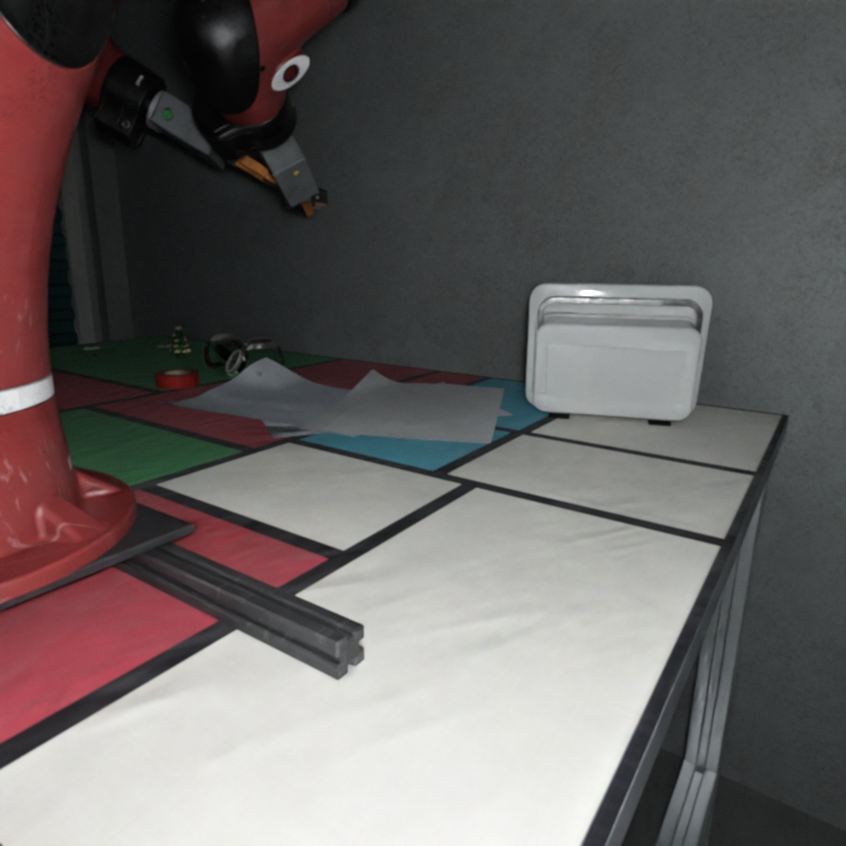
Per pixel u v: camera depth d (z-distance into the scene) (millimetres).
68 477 365
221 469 559
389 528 440
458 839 204
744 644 1077
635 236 1050
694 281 1009
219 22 545
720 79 932
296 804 217
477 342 1276
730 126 936
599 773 231
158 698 268
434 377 1008
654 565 391
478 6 1133
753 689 1083
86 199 1917
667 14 956
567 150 1089
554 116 1090
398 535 429
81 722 254
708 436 683
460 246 1255
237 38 554
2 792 220
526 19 1086
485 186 1196
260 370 917
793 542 999
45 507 336
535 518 460
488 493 509
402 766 234
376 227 1372
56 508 340
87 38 319
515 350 1228
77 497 377
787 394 962
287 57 606
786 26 872
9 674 283
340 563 389
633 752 242
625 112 1020
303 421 722
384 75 1281
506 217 1183
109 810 214
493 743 245
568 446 640
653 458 604
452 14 1166
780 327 950
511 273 1200
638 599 351
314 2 576
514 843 203
